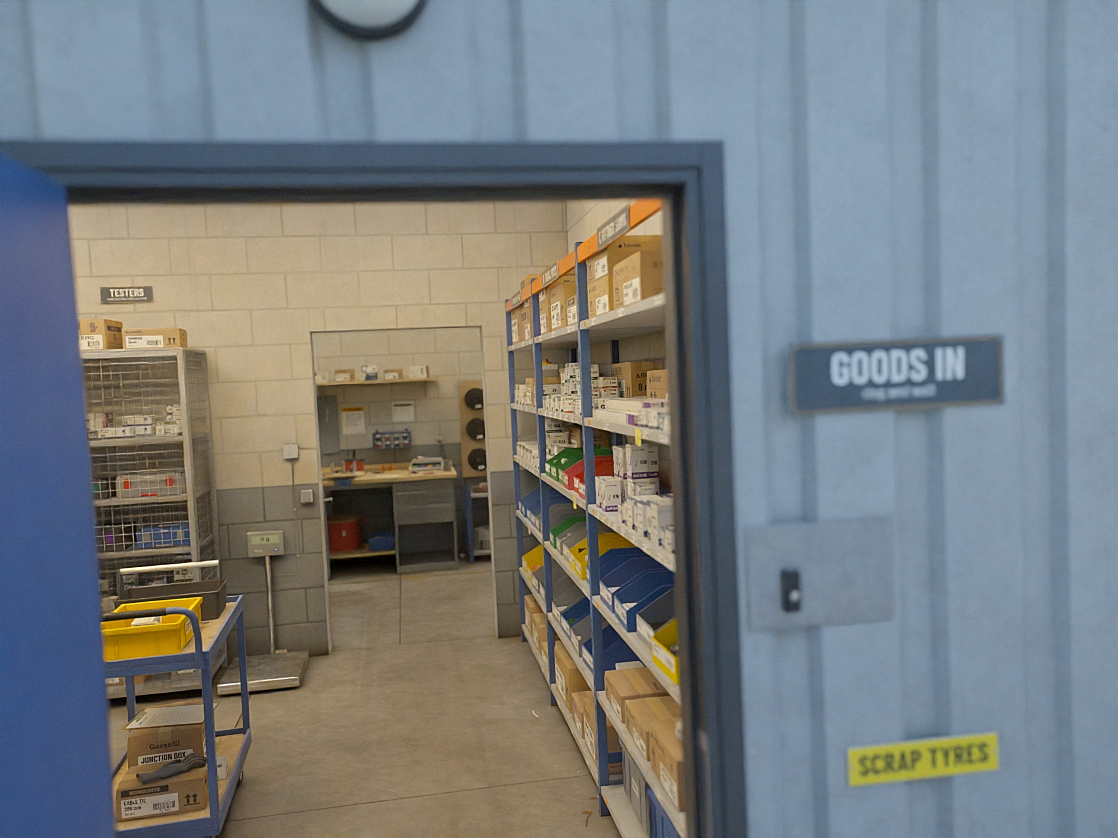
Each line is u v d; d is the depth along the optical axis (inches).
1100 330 66.42
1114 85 65.52
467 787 150.23
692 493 62.92
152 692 198.16
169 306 216.82
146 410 217.20
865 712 64.94
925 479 65.71
